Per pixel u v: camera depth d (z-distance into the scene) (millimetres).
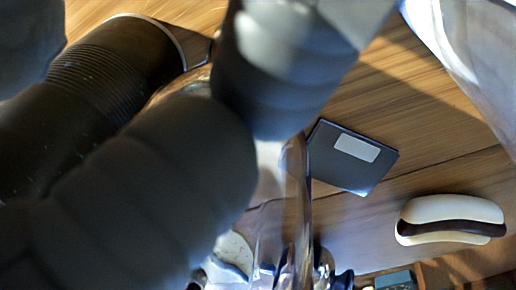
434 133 290
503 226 305
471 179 321
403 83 262
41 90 147
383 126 293
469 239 327
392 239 404
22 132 124
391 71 256
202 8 241
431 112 276
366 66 257
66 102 149
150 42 229
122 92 184
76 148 141
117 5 244
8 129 122
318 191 359
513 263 1598
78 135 145
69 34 265
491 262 1600
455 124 280
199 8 242
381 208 367
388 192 348
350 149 300
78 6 246
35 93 144
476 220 308
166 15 248
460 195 322
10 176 109
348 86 272
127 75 193
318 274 361
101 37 205
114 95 177
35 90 146
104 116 165
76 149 141
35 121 131
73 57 177
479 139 286
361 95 276
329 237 413
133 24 232
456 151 300
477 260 1593
